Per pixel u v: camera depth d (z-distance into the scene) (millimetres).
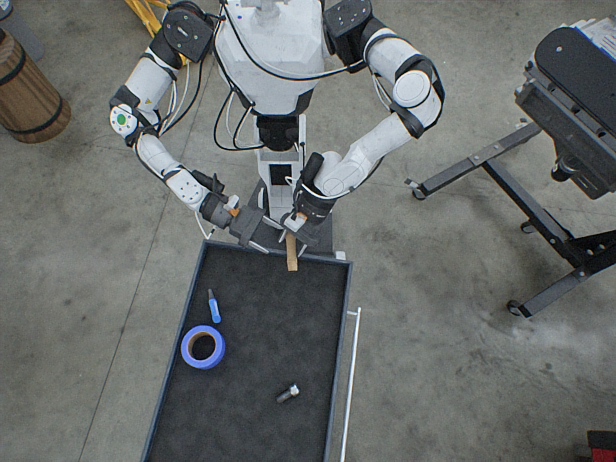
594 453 1631
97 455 1832
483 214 2299
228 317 1205
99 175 2427
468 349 2003
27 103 2295
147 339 2037
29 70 2239
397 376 1955
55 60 2804
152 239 2256
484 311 2078
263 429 1084
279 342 1174
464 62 2761
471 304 2093
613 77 1232
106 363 1992
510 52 2794
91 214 2323
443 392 1925
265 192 1602
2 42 2138
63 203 2353
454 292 2119
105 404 1918
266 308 1215
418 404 1905
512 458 1812
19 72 2171
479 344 2012
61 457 1831
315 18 991
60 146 2514
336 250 2220
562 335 2026
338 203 2336
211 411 1103
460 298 2106
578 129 1559
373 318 2069
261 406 1106
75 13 2991
